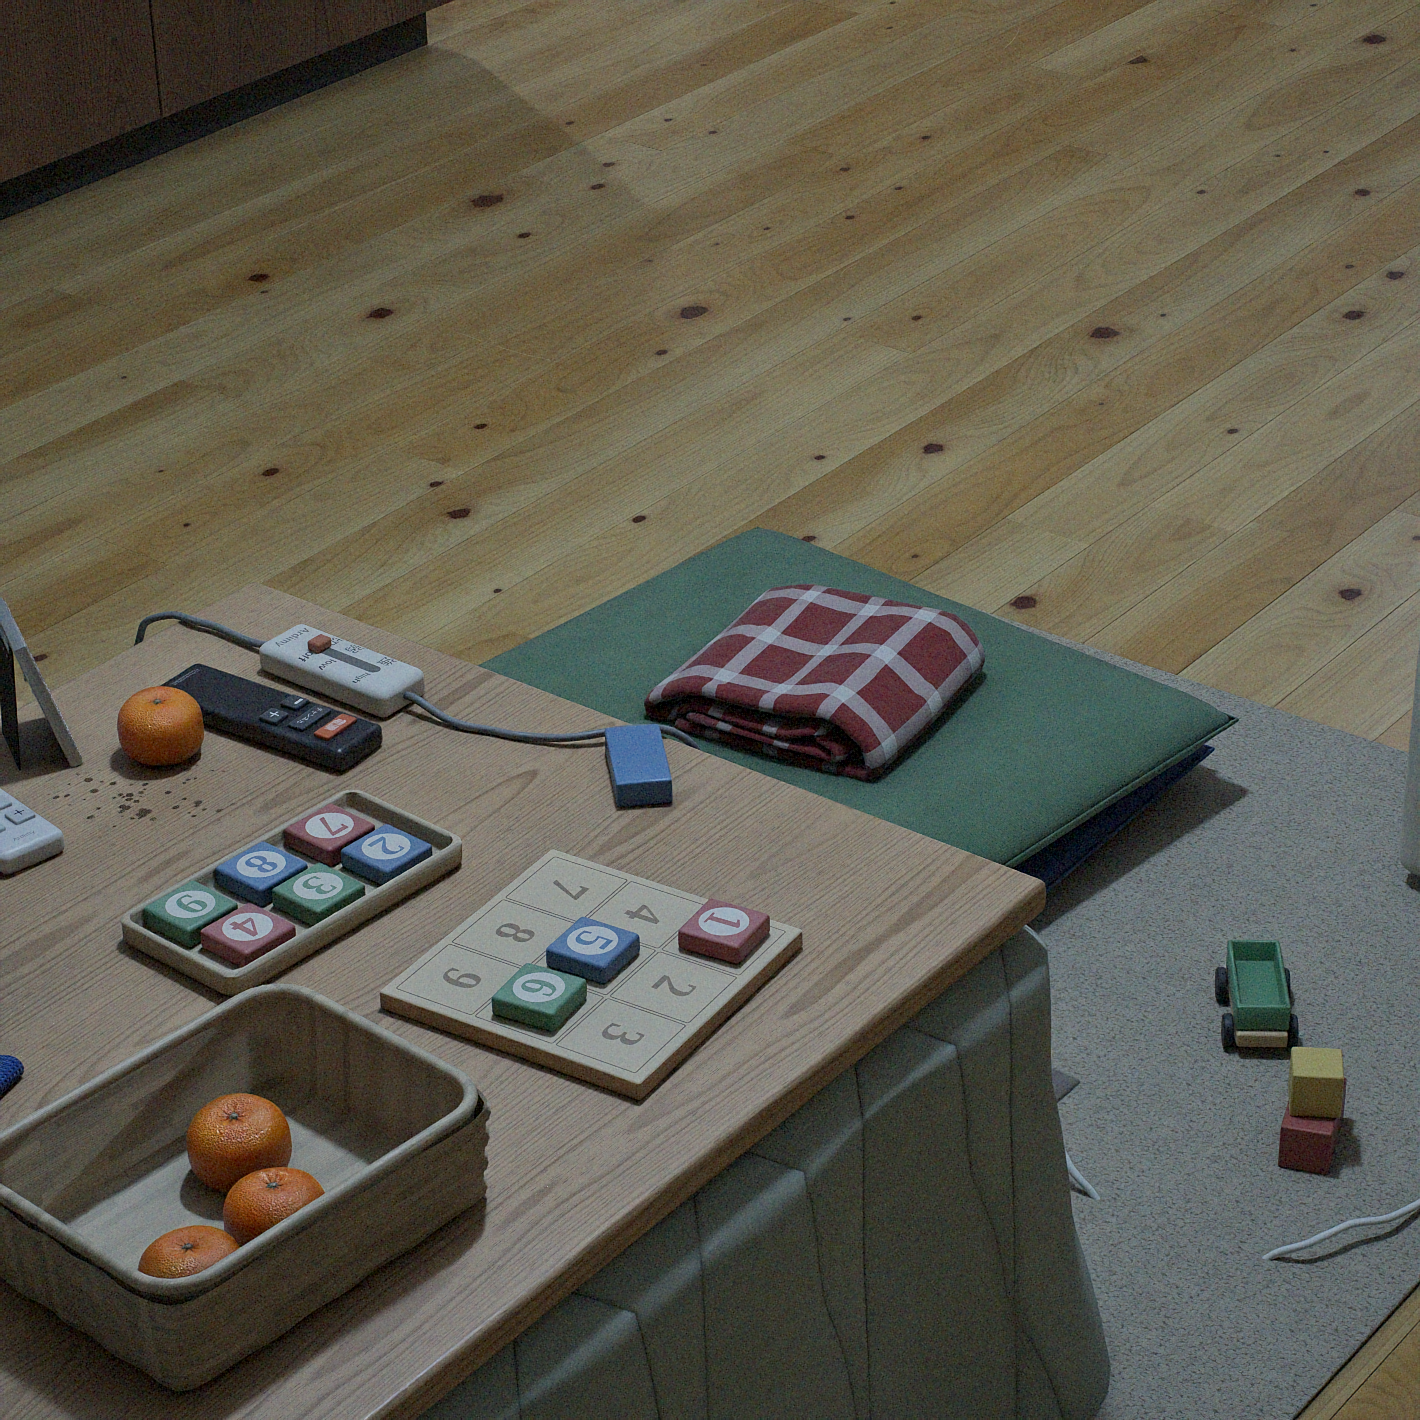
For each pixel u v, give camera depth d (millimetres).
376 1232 2000
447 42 5110
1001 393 4025
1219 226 4449
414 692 2592
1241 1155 2768
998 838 2989
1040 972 2374
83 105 4526
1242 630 3525
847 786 3040
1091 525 3732
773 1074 2185
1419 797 3040
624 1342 2070
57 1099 2042
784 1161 2185
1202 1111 2819
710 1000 2232
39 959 2311
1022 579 3628
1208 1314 2601
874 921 2333
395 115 4851
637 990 2243
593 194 4582
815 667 3117
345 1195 1965
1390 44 5032
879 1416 2328
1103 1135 2793
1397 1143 2778
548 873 2366
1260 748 3313
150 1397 1933
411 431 3964
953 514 3760
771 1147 2185
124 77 4569
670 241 4438
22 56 4417
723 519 3759
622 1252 2091
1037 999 2376
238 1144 2058
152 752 2503
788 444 3918
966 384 4048
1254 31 5091
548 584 3637
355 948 2316
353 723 2535
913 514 3761
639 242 4437
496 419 3988
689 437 3938
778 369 4093
